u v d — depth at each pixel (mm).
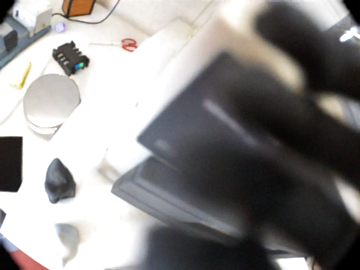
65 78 373
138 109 126
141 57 418
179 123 110
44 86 335
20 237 155
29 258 603
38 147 344
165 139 127
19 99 345
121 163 199
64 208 217
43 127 311
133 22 681
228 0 90
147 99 115
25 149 322
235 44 70
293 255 250
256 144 101
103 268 206
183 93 94
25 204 183
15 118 326
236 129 98
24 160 312
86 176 257
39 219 187
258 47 68
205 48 76
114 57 567
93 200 248
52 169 144
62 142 254
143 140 137
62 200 221
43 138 358
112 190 217
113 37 600
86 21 560
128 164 194
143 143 141
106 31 593
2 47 313
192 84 88
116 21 643
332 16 329
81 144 271
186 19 613
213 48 75
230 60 72
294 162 100
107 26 606
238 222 175
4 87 322
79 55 461
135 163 186
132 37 652
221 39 70
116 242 238
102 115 311
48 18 400
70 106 359
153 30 689
